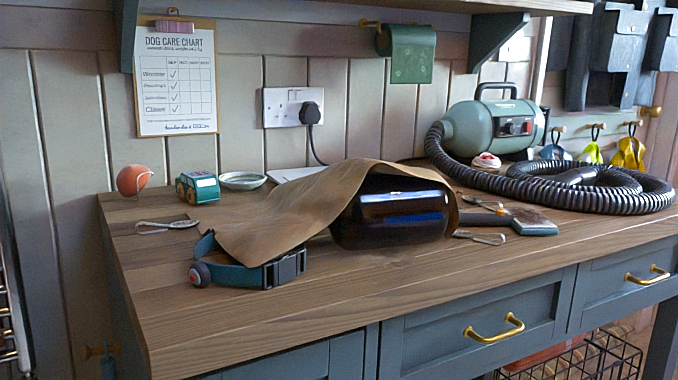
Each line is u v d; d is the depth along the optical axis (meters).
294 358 0.563
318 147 1.147
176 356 0.464
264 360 0.542
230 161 1.048
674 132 1.936
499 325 0.762
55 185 0.892
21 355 0.842
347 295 0.564
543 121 1.265
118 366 0.968
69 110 0.873
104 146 0.917
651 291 0.967
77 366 0.995
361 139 1.201
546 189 0.914
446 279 0.627
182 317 0.508
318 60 1.090
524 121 1.209
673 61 1.665
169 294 0.555
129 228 0.751
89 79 0.877
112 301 0.886
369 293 0.571
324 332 0.548
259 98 1.044
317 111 1.086
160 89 0.934
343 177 0.638
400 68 1.086
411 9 1.178
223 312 0.520
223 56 0.984
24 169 0.862
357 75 1.150
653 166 2.019
